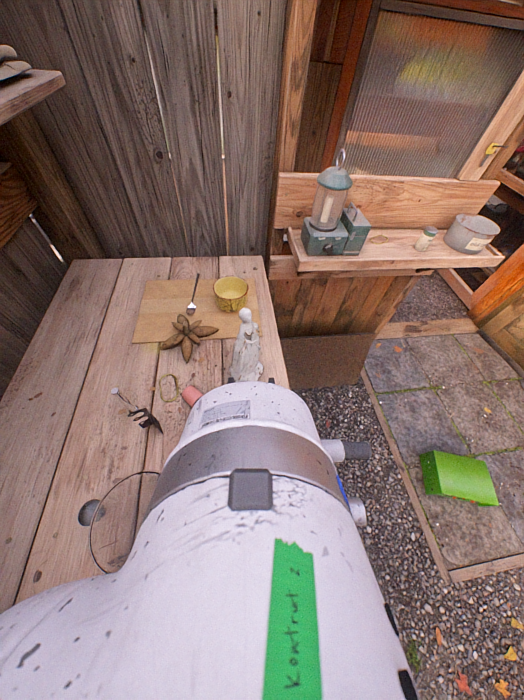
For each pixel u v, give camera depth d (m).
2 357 0.507
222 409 0.119
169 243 0.794
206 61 0.487
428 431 1.358
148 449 0.424
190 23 0.446
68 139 0.554
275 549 0.054
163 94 0.517
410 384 1.528
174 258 0.735
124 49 0.460
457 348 1.729
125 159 0.599
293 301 1.294
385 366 1.592
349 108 0.694
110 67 0.476
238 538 0.056
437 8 0.565
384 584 0.979
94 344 0.542
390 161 0.832
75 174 0.609
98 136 0.557
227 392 0.133
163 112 0.539
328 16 0.554
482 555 1.051
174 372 0.514
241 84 0.521
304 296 1.274
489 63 0.662
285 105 0.507
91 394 0.473
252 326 0.397
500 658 0.880
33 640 0.050
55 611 0.057
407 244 0.713
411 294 2.038
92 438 0.427
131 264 0.704
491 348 1.754
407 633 0.902
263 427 0.090
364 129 0.748
